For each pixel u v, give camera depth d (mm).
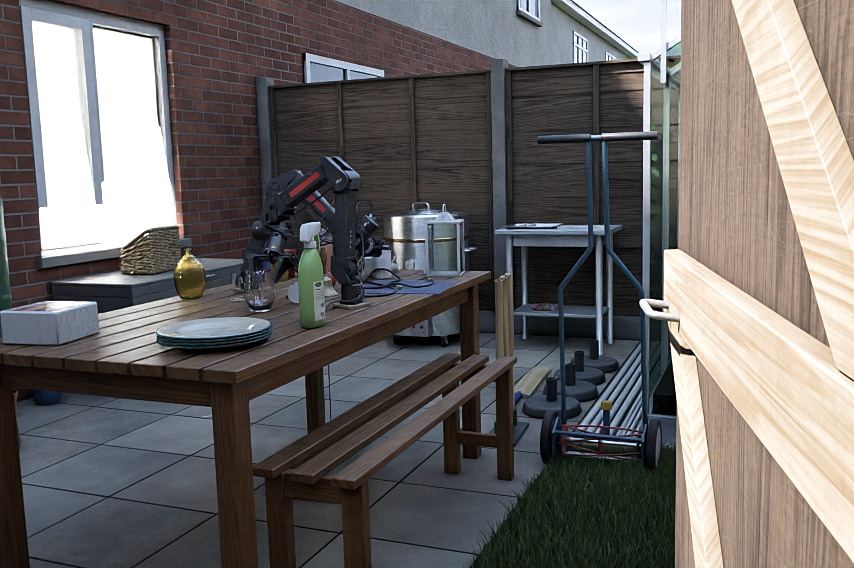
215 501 2961
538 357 5054
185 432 3769
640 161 5357
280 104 6290
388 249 2941
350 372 4808
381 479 3130
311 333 2123
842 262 456
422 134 5889
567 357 5034
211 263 5227
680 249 1154
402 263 5328
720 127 874
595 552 2425
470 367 2947
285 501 2032
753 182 732
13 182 4311
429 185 5924
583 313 5154
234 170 6069
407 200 6003
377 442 3555
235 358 1859
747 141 754
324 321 2223
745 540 775
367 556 1980
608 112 5390
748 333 660
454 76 5749
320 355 2182
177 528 2742
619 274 5499
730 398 730
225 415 1811
